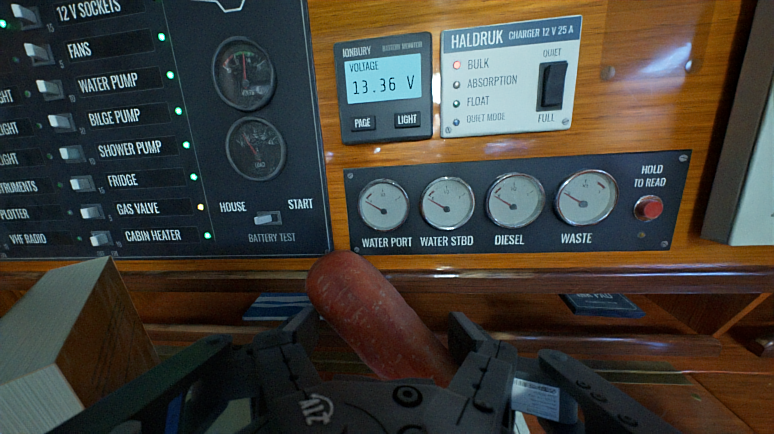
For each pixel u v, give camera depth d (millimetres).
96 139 239
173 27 206
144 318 466
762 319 361
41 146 248
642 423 55
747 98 164
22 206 269
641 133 191
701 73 177
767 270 197
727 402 262
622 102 187
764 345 301
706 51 174
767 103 155
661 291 209
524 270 222
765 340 302
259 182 231
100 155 243
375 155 217
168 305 501
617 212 204
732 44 171
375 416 56
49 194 261
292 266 253
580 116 193
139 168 242
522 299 443
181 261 267
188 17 203
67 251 277
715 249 205
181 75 215
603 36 179
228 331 384
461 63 187
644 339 315
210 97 217
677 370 297
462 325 113
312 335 123
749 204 168
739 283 200
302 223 237
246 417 284
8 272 294
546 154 202
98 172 248
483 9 183
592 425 62
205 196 241
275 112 214
